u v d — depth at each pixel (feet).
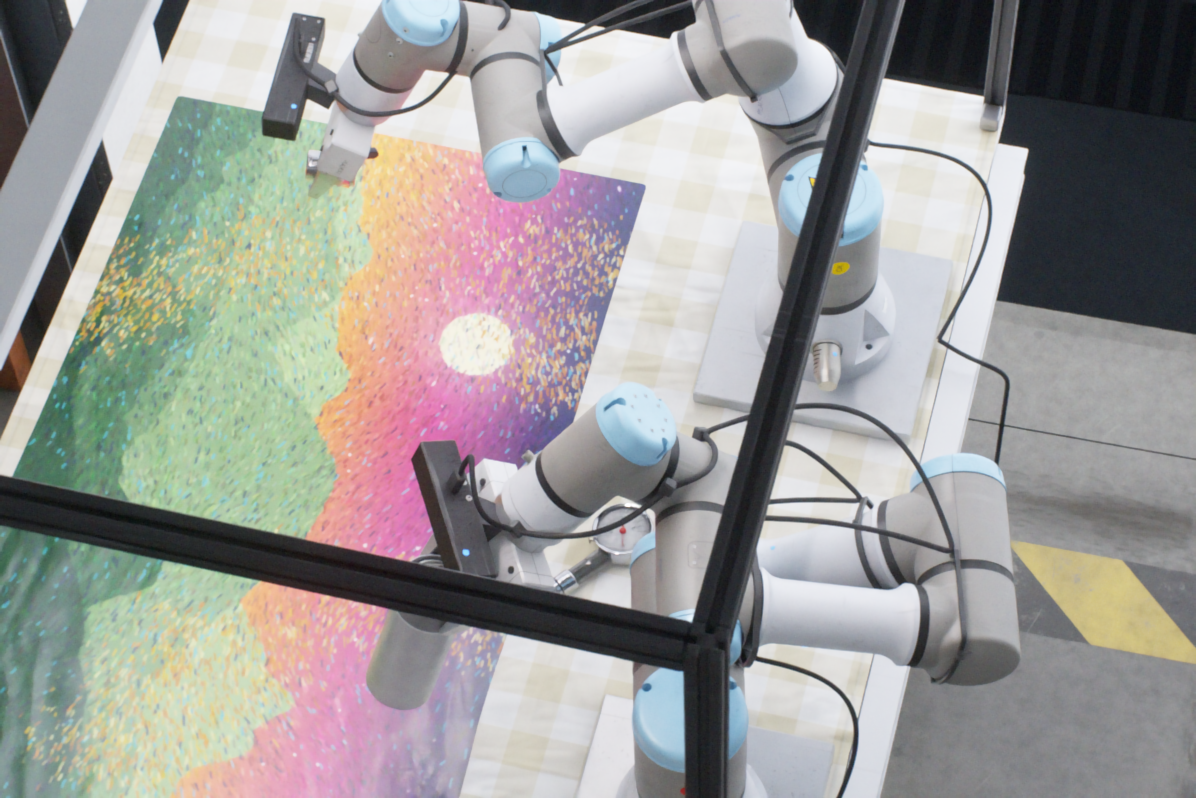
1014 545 12.113
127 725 8.725
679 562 7.577
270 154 9.824
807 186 8.795
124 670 8.821
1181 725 11.668
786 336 5.362
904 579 7.912
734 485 5.184
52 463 9.210
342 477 9.156
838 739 8.645
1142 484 12.252
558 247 9.595
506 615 5.060
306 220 9.678
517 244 9.605
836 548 7.968
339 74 8.770
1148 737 11.644
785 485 9.104
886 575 7.910
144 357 9.410
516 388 9.313
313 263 9.586
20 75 11.726
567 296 9.493
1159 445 12.349
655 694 7.921
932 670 7.717
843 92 5.636
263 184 9.759
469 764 8.633
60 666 8.834
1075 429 12.401
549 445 7.694
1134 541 12.111
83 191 12.338
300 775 8.625
